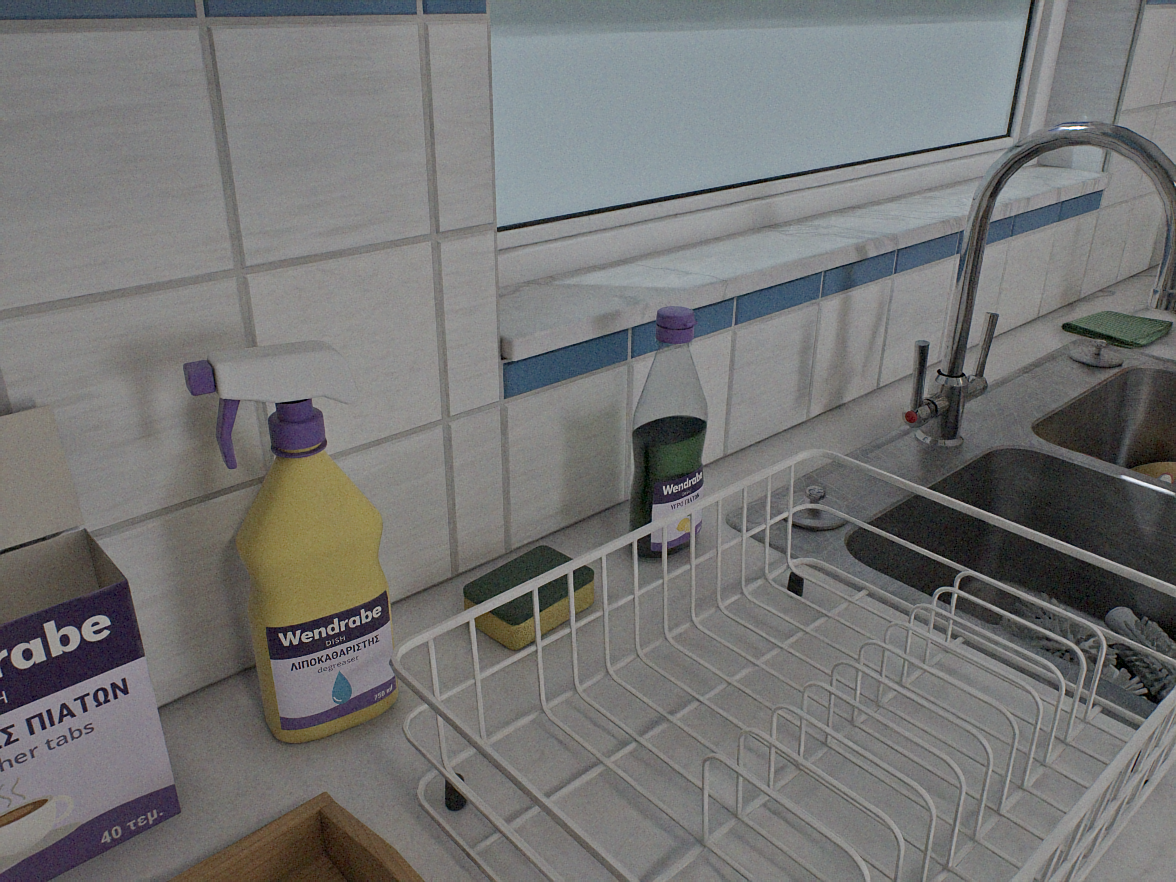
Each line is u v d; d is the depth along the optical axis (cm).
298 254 64.3
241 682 71.1
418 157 68.1
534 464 85.8
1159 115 158.0
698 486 86.1
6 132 51.0
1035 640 95.5
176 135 56.8
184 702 69.1
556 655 74.3
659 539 85.2
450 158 69.8
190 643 68.2
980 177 146.8
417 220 69.7
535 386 82.9
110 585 52.2
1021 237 138.2
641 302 87.3
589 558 64.1
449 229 71.8
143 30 53.8
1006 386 124.7
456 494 80.7
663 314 78.9
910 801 61.1
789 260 101.1
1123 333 141.6
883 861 56.9
